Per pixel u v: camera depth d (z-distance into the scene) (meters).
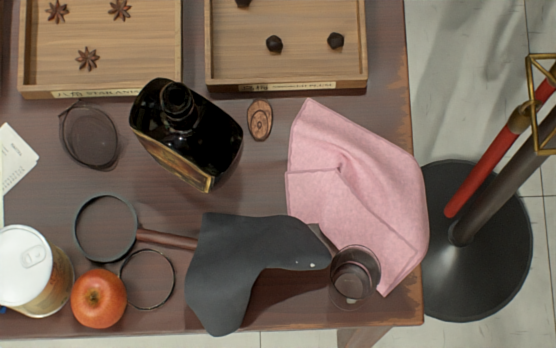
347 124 1.167
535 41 2.047
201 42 1.194
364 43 1.160
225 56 1.183
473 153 1.989
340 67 1.180
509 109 2.011
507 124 1.183
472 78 2.027
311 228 1.139
